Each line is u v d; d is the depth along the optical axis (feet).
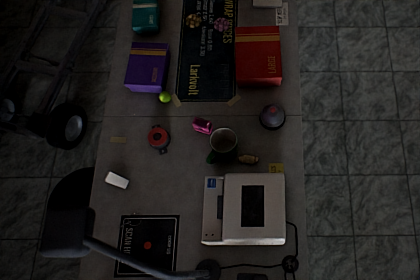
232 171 3.619
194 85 3.937
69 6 7.923
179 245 3.373
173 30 4.174
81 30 6.658
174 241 3.383
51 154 6.782
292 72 4.009
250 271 3.304
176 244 3.374
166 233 3.406
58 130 6.125
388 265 6.195
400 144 6.941
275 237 2.919
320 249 6.269
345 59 7.562
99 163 3.629
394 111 7.174
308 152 6.862
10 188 6.556
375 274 6.143
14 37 7.636
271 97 3.902
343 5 8.030
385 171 6.756
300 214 3.484
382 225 6.421
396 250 6.280
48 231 1.938
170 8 4.278
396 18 7.930
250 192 3.037
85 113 6.767
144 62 3.806
